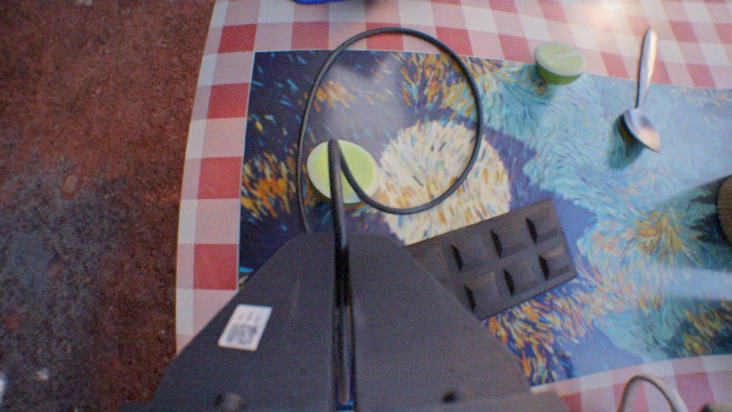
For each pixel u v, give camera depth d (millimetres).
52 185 918
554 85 261
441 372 61
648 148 232
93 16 1081
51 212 897
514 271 212
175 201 942
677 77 284
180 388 54
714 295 228
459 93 249
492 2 280
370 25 260
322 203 220
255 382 58
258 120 231
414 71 250
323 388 57
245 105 234
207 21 1107
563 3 292
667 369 211
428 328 73
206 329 70
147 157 967
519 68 261
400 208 210
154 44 1068
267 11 256
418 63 252
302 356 65
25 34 1039
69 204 908
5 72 998
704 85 285
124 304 858
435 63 254
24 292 832
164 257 903
